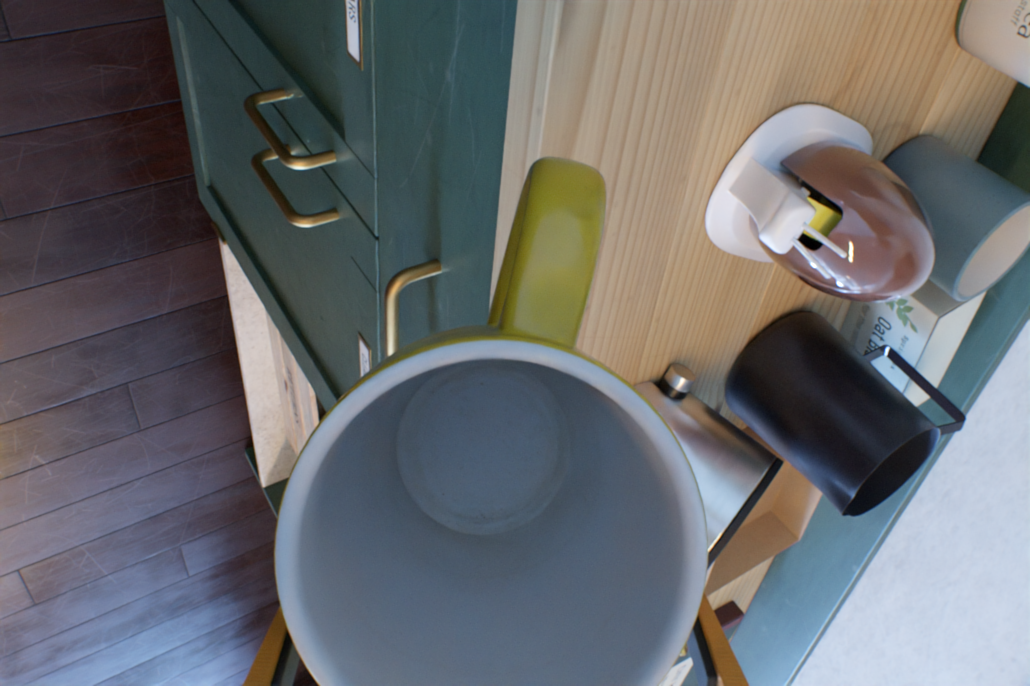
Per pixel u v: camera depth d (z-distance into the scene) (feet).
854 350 2.248
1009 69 1.839
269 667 0.594
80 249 4.515
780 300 2.251
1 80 3.824
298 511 0.590
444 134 1.816
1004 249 2.106
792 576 3.545
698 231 1.858
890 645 3.269
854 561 3.213
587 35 1.362
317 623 0.612
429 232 2.037
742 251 1.943
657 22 1.423
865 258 1.691
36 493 5.355
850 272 1.715
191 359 5.352
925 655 3.133
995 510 2.697
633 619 0.673
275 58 2.620
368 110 2.125
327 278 2.942
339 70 2.271
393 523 0.863
